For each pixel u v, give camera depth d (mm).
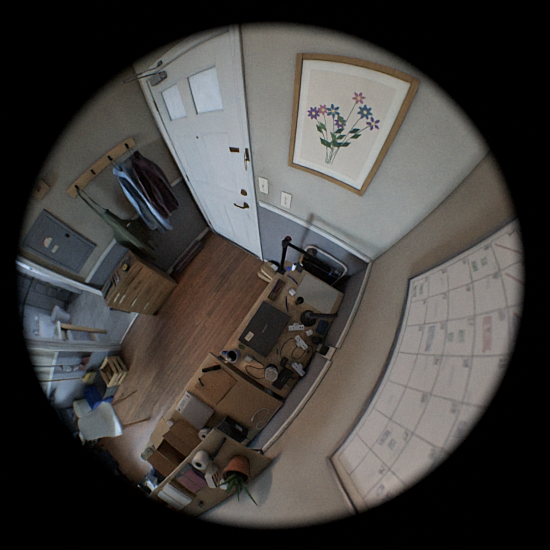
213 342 1544
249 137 548
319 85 220
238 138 585
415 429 92
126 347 1421
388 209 484
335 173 508
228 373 760
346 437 199
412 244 426
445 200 260
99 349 1018
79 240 582
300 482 153
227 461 292
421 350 198
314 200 717
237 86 302
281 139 497
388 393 208
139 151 685
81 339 1328
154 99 400
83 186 432
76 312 1530
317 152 468
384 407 188
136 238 1044
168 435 409
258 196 945
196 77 278
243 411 661
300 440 321
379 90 147
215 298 1755
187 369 1395
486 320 76
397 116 181
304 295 995
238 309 1704
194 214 1743
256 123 466
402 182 353
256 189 893
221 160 797
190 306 1709
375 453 112
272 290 1012
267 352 827
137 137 585
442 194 262
